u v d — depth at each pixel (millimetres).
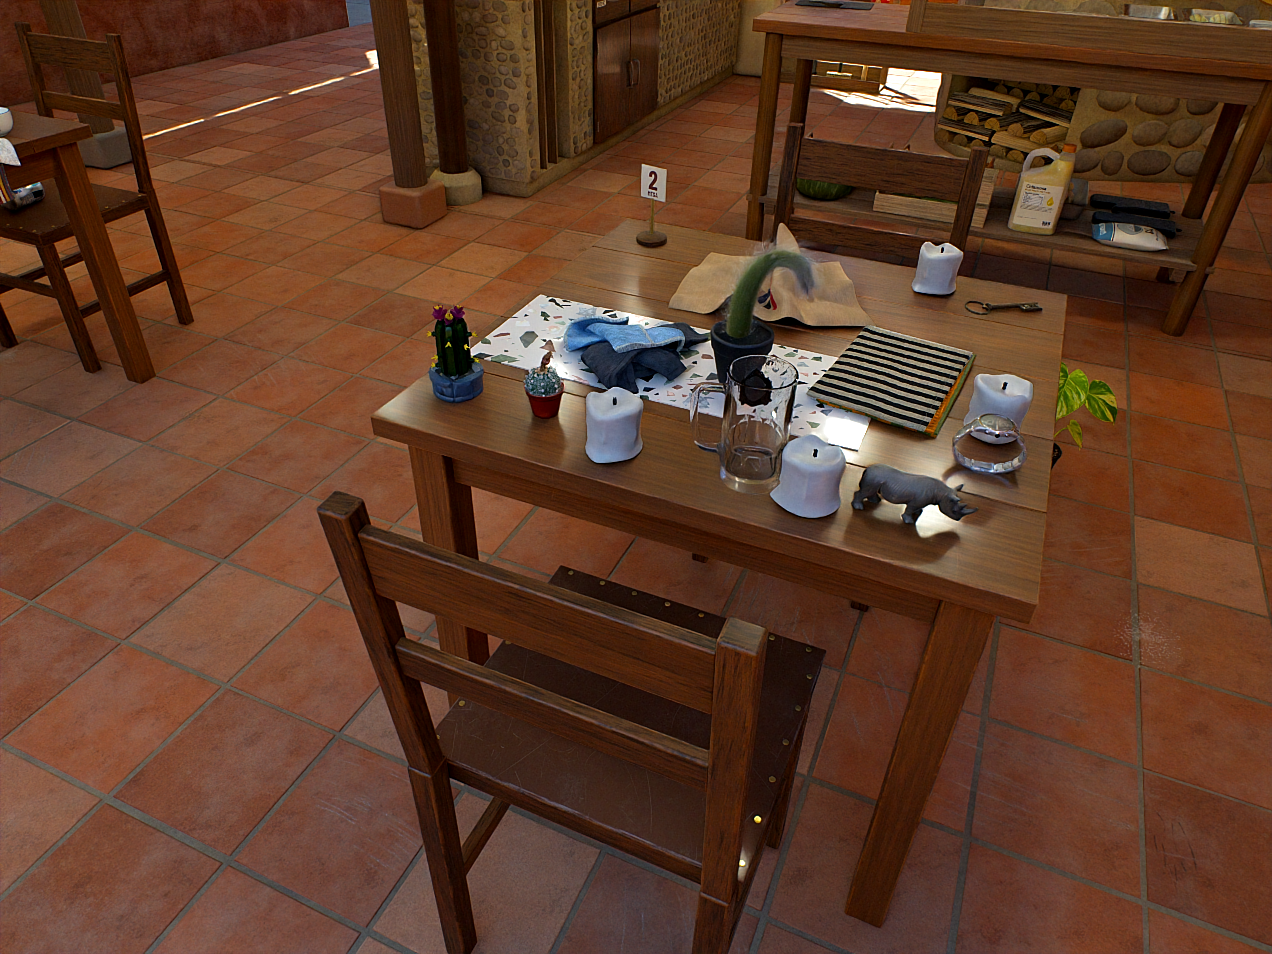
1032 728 1706
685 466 1100
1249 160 2733
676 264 1621
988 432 1054
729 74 6321
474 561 764
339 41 7134
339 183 4264
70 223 2417
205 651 1826
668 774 833
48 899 1398
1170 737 1694
